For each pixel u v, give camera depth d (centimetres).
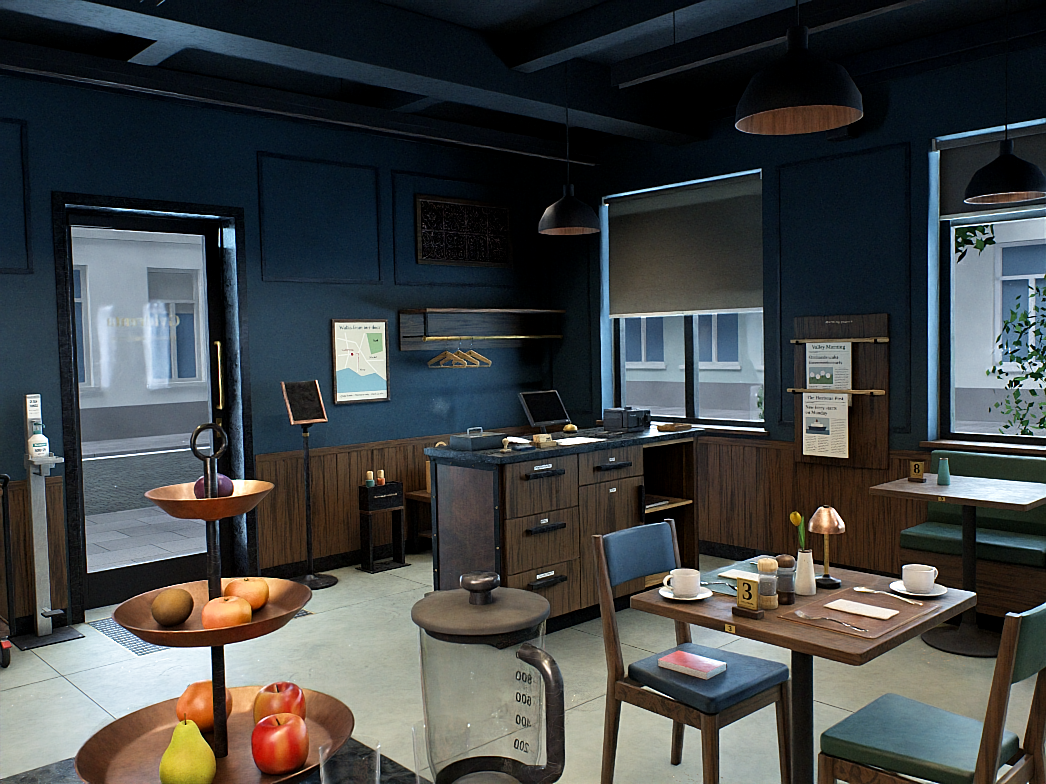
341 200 609.4
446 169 668.5
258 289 570.6
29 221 481.5
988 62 479.4
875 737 233.8
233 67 528.5
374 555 632.5
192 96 425.1
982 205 492.0
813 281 558.9
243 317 563.6
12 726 366.1
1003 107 475.2
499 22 464.0
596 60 530.9
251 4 389.1
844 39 503.2
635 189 657.3
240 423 566.3
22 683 413.5
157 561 551.9
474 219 686.4
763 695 279.7
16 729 363.1
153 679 414.7
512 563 438.8
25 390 482.4
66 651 456.2
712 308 622.1
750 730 346.8
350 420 617.8
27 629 485.0
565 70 495.8
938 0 447.2
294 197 586.0
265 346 574.6
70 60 389.0
